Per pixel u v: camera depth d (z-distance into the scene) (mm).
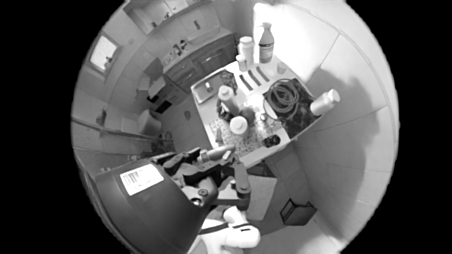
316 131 528
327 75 255
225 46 978
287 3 125
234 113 415
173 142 1448
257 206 483
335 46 124
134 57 560
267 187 506
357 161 169
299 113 382
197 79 1295
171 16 431
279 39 385
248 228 207
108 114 598
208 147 1313
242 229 201
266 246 520
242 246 134
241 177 79
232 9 429
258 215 461
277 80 430
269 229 834
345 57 112
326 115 377
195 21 649
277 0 140
